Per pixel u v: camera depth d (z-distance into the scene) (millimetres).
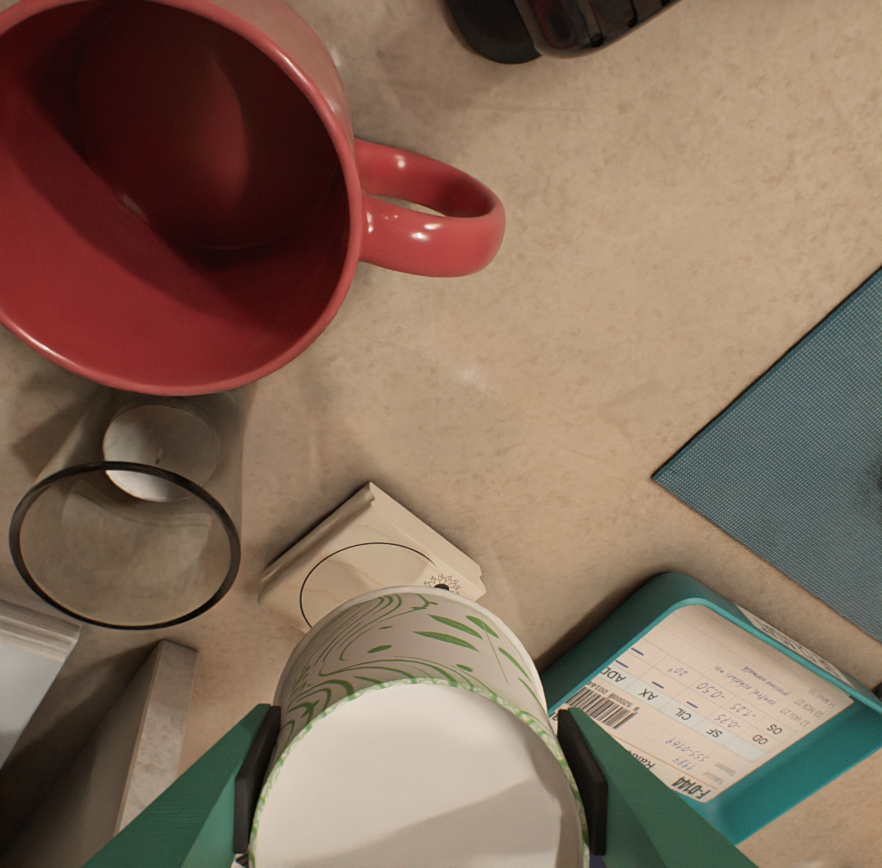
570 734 143
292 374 283
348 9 224
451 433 304
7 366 269
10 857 390
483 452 311
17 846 388
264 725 143
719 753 428
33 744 369
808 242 279
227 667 357
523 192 258
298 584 307
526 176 255
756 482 332
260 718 144
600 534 341
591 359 294
